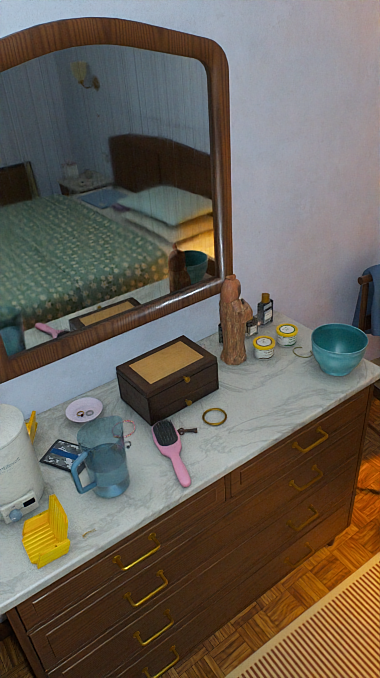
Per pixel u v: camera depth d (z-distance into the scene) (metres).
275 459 1.397
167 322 1.630
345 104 1.687
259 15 1.362
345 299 2.170
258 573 1.636
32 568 1.052
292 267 1.877
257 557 1.593
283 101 1.530
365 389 1.544
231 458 1.267
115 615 1.260
